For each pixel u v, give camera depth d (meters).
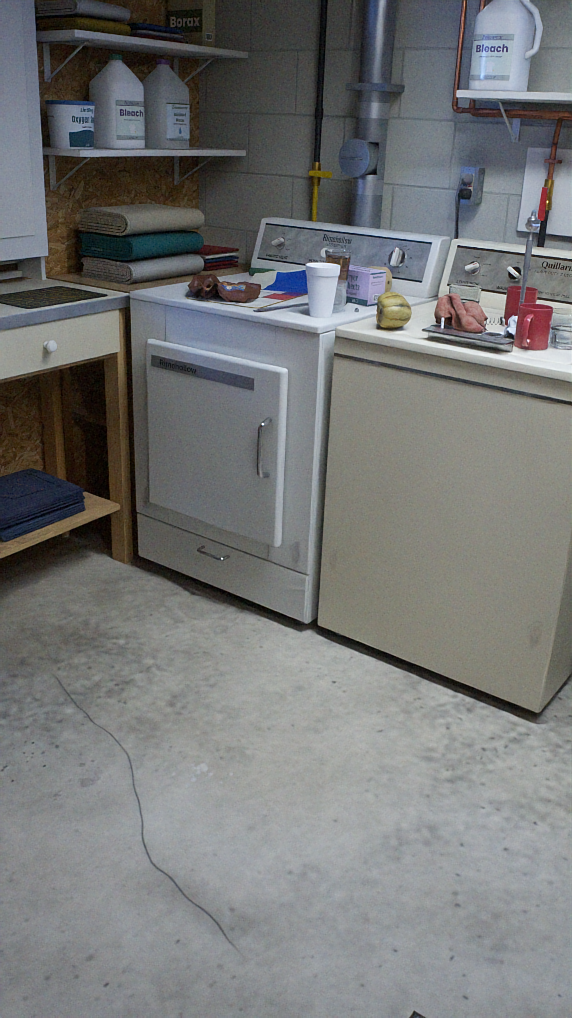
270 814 1.944
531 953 1.631
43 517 2.727
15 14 2.404
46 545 3.117
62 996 1.513
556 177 2.572
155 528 2.890
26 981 1.536
